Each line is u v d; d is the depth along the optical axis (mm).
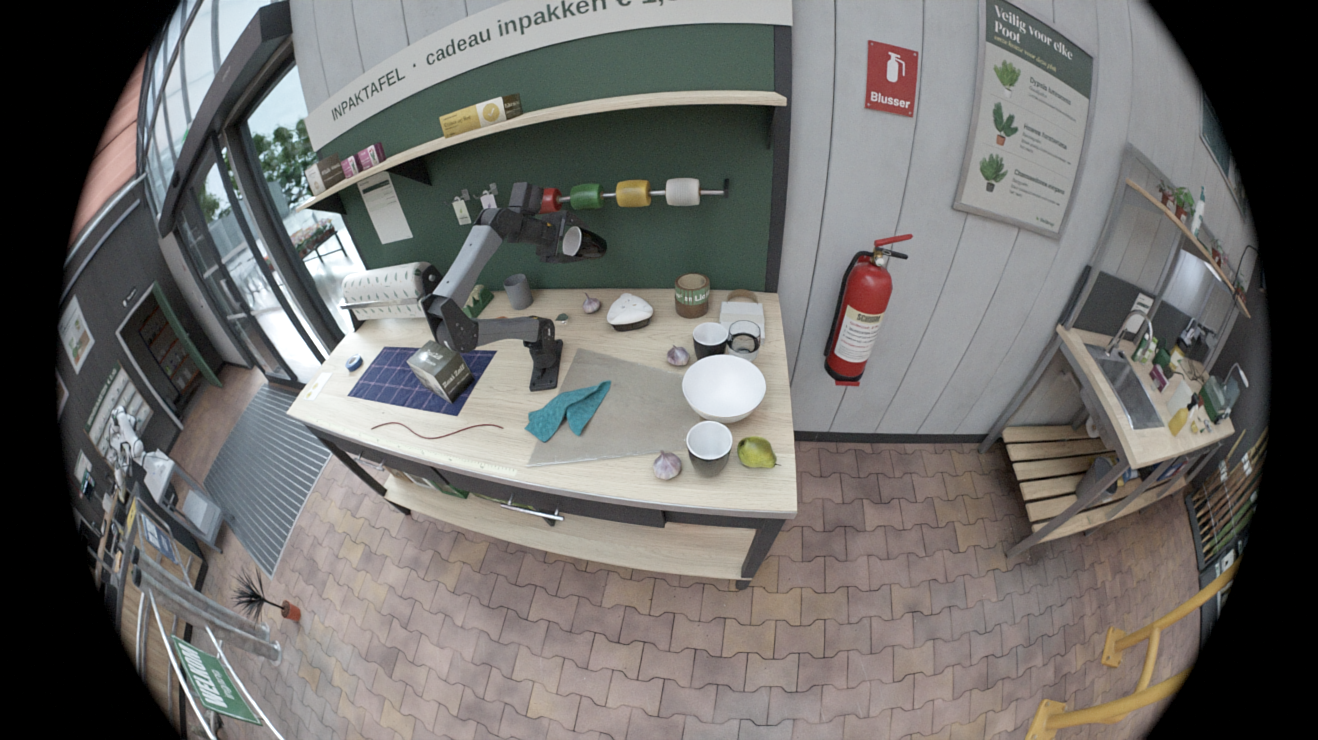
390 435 847
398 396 953
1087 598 737
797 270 1130
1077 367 845
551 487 727
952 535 1276
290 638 927
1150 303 626
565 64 726
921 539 1305
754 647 1121
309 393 1006
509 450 798
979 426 1493
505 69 734
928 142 733
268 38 378
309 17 460
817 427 1679
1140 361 700
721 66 696
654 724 928
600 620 1245
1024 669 684
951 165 754
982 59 485
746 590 1293
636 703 994
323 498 1629
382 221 1128
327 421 898
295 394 2376
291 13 400
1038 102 485
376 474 1773
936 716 719
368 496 1661
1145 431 502
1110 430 629
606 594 1325
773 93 667
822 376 1440
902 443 1675
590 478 737
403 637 1117
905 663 938
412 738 757
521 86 773
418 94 772
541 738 870
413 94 770
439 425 864
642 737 889
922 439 1629
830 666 1011
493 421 863
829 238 1027
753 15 580
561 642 1176
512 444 810
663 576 1369
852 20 557
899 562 1256
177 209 917
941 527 1319
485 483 822
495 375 981
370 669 958
